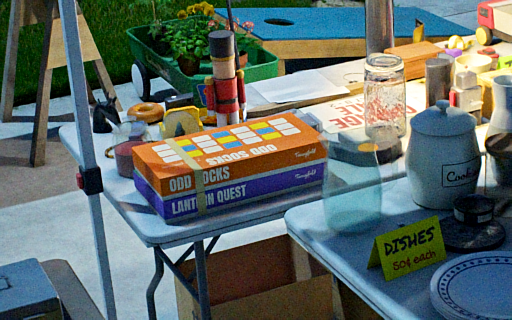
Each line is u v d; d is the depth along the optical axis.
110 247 3.852
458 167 2.275
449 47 3.275
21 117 5.102
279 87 3.100
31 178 4.449
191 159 2.402
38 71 5.517
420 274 2.094
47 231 3.999
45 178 4.439
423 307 1.985
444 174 2.277
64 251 3.847
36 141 4.515
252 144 2.457
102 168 2.663
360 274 2.111
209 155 2.416
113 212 4.108
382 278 2.091
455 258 2.059
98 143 2.811
